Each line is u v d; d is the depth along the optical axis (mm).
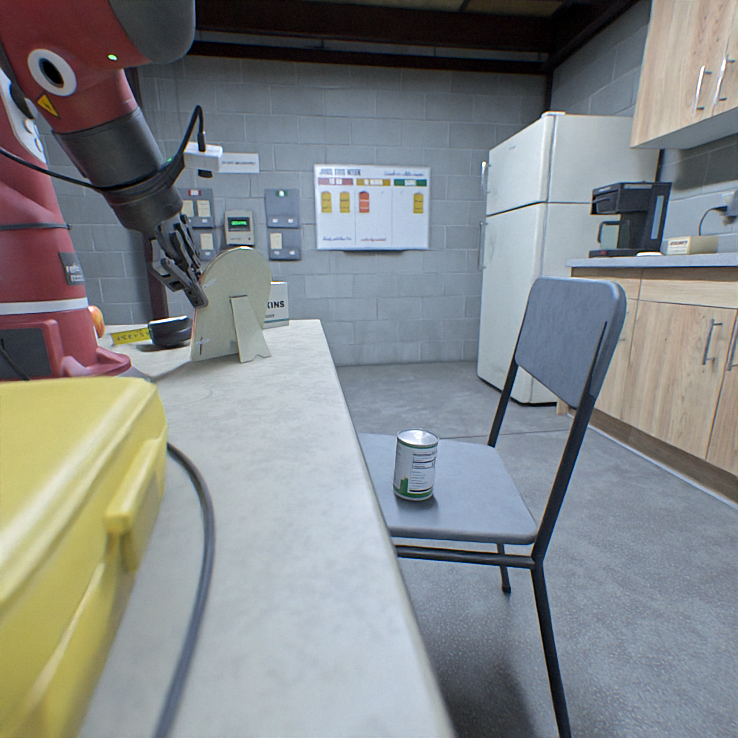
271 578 187
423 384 3207
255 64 3143
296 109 3254
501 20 3199
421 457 737
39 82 367
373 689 138
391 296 3717
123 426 181
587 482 1738
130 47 335
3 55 357
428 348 3884
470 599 1134
